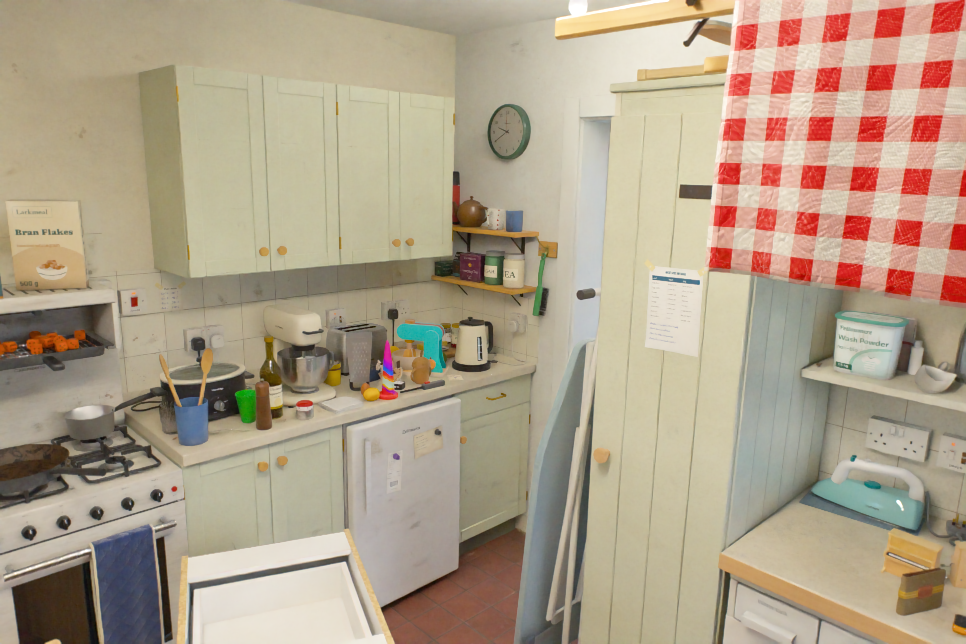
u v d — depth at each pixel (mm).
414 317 3541
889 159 697
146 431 2406
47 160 2321
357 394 2814
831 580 1583
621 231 1793
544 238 3194
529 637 2262
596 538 1996
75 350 2179
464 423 3078
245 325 2906
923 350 1795
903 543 1591
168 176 2395
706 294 1648
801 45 741
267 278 2939
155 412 2556
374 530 2738
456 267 3507
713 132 1578
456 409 2944
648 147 1703
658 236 1717
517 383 3284
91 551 1968
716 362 1650
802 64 742
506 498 3384
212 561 1851
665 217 1696
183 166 2303
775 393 1768
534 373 3356
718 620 1768
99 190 2446
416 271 3499
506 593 3024
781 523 1840
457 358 3191
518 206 3283
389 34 3163
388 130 2845
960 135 648
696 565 1767
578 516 2157
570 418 2104
